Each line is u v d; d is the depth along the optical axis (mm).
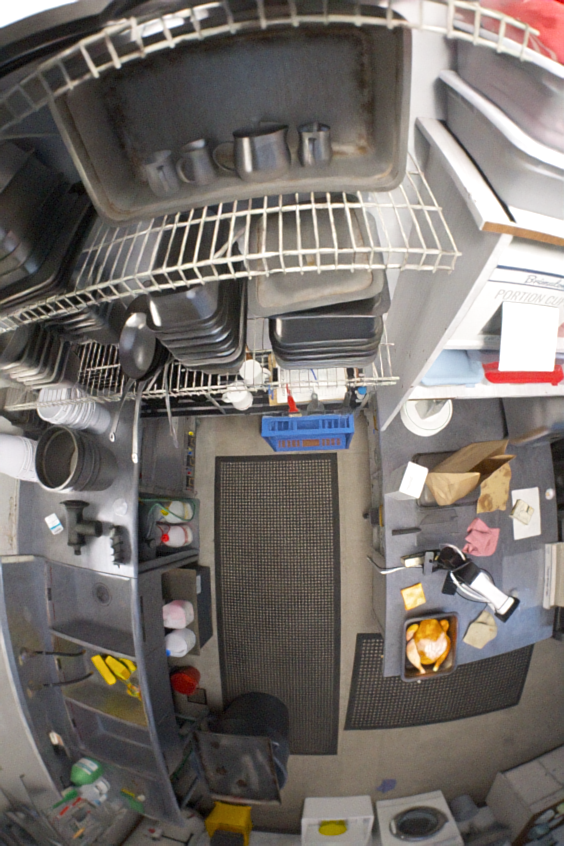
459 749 1439
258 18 188
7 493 1226
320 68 325
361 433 2279
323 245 611
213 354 745
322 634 1920
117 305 910
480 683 1629
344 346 738
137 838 652
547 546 1179
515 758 1252
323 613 1957
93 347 1251
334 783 1470
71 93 244
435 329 674
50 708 982
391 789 1371
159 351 872
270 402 1319
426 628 1102
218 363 823
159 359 899
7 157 287
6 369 755
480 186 341
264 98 382
